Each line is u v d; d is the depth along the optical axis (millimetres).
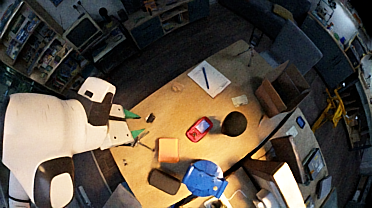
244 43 736
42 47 835
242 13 1614
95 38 1091
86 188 1436
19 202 71
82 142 151
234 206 497
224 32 1658
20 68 657
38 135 80
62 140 114
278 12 1056
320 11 557
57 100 117
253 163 470
